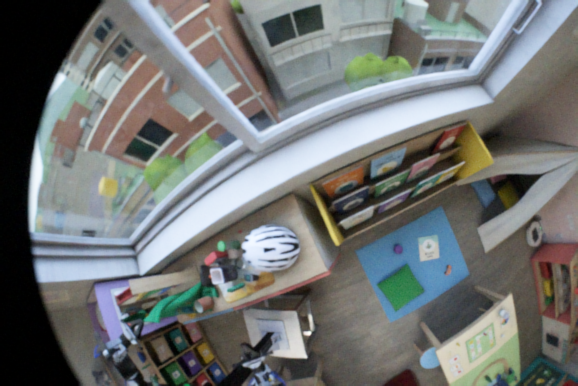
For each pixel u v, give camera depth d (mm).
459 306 1400
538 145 911
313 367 1313
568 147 619
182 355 858
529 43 276
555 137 925
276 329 940
